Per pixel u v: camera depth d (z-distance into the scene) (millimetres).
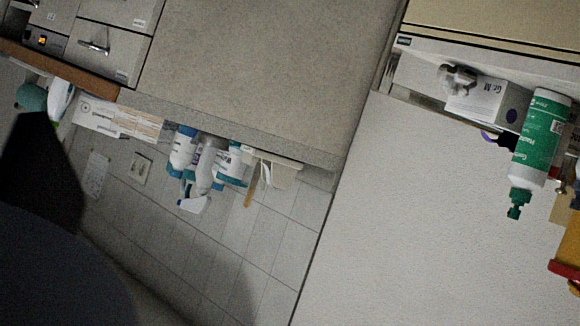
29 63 2844
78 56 2582
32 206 148
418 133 2357
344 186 2539
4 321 116
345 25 2485
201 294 2960
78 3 2695
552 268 1656
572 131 1552
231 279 2846
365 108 2552
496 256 2051
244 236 2848
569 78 1304
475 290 2075
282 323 2589
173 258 3158
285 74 2435
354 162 2531
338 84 2506
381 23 2530
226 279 2868
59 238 130
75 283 126
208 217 3042
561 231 1926
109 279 132
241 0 2347
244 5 2353
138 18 2315
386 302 2294
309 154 2506
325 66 2480
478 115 1583
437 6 1571
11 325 116
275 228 2730
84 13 2633
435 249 2207
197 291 2984
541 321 1907
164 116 2314
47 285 123
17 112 4020
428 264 2213
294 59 2438
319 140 2511
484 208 2116
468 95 1612
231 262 2869
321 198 2592
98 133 3925
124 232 3499
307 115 2483
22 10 3380
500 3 1453
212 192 3061
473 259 2103
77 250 130
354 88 2529
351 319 2380
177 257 3138
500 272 2030
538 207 1991
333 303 2452
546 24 1365
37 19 2970
